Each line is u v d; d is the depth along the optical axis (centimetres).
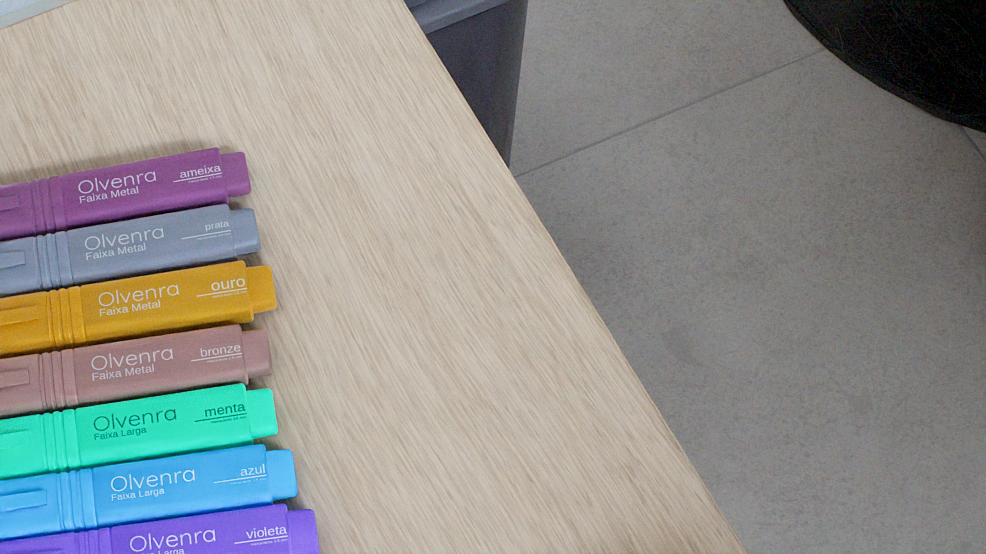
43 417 85.1
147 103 93.7
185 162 90.6
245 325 88.1
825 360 171.6
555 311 87.8
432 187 91.0
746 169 180.7
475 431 85.3
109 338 87.3
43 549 82.2
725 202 179.2
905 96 182.7
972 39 184.6
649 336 173.3
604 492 83.8
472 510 83.7
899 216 177.8
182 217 89.3
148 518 83.1
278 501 84.2
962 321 172.8
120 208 89.7
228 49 94.9
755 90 184.5
